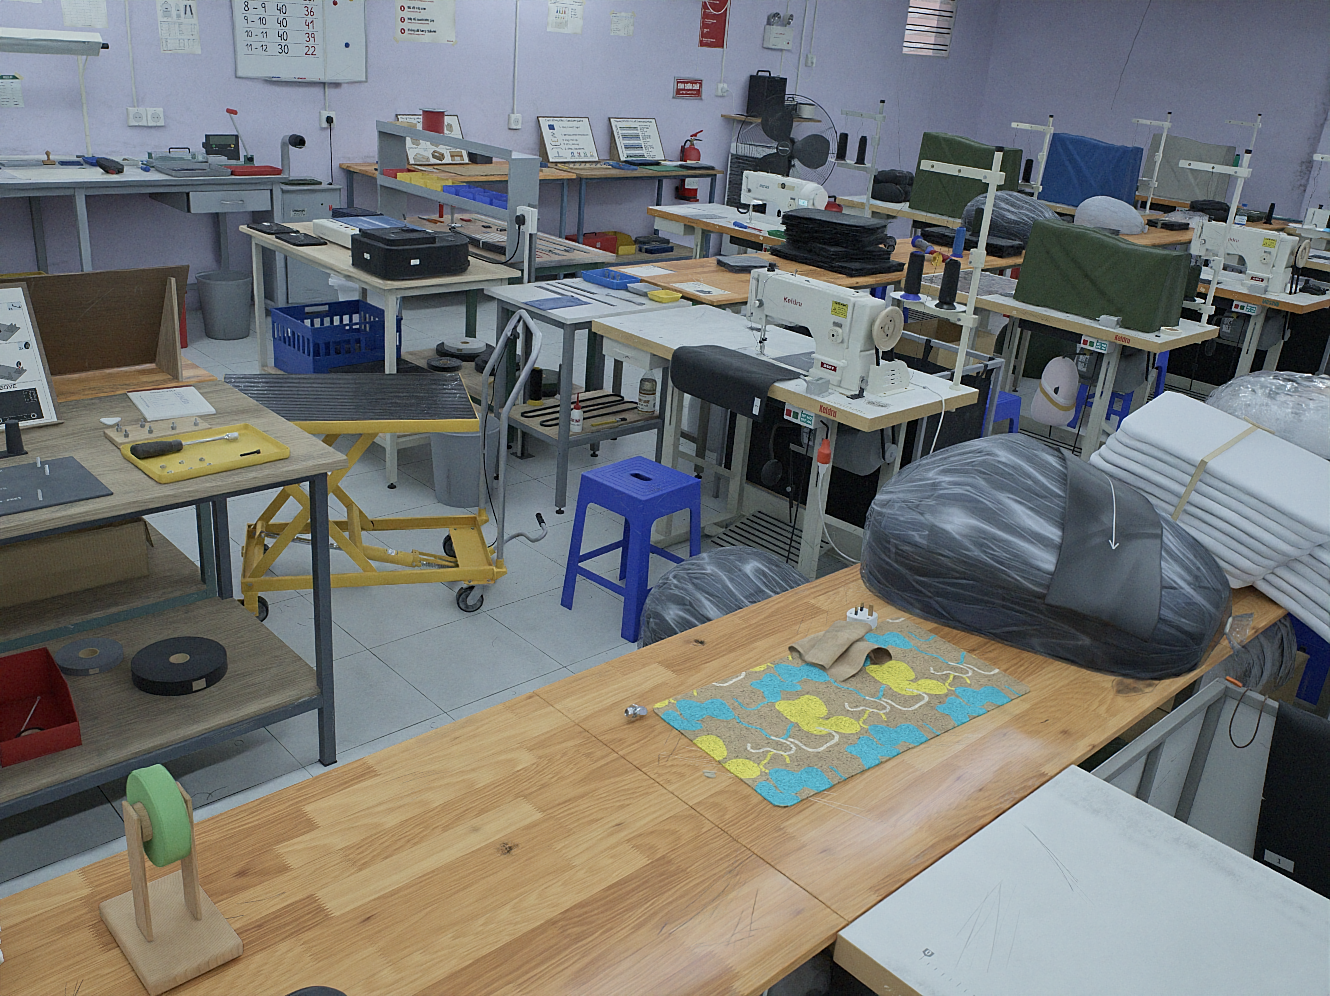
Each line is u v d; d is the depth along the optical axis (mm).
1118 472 2338
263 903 1308
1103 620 1916
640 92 8245
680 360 3663
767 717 1744
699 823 1504
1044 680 1924
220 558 3007
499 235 5062
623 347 3905
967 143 7020
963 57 10722
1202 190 9091
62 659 2689
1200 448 2263
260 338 4960
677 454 3959
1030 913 1397
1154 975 1319
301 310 5026
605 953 1281
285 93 6504
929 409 3385
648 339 3784
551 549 4009
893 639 2006
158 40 5963
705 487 4670
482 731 1655
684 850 1452
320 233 4662
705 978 1259
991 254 5906
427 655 3289
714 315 4179
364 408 3293
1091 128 10439
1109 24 10133
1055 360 4776
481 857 1409
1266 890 1473
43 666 2559
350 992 1201
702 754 1647
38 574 2923
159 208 6242
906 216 7264
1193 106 9763
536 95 7652
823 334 3452
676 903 1363
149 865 1349
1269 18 9209
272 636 2901
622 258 7899
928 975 1290
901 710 1794
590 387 5097
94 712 2540
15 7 5487
